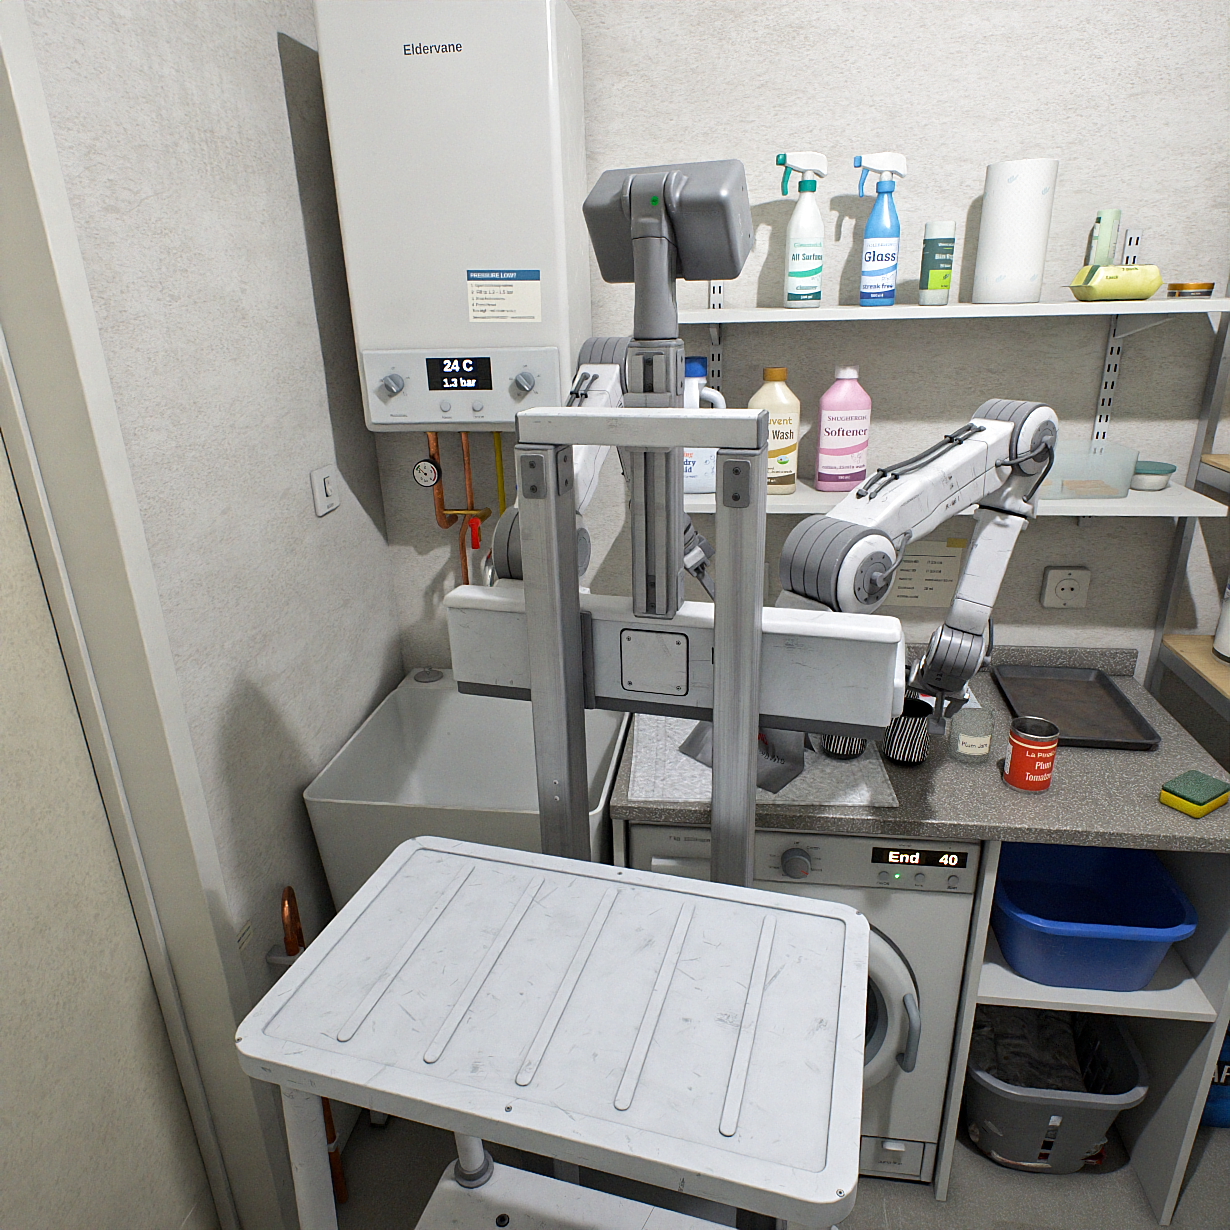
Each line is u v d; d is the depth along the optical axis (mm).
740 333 1761
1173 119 1536
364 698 1924
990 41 1531
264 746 1521
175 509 1265
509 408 1577
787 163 1503
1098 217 1541
